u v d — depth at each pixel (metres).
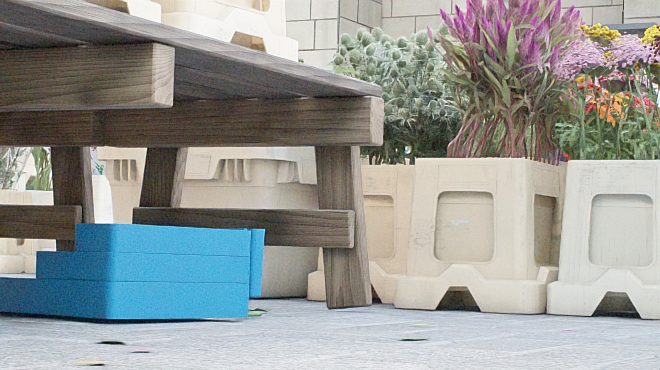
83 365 1.093
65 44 1.732
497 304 2.350
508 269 2.362
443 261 2.413
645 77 2.581
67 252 1.736
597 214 2.376
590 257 2.381
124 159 2.806
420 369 1.185
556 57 2.384
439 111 2.589
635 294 2.301
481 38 2.451
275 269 2.728
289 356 1.254
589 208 2.364
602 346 1.530
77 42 1.727
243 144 2.287
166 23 1.926
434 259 2.421
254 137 2.276
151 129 2.367
